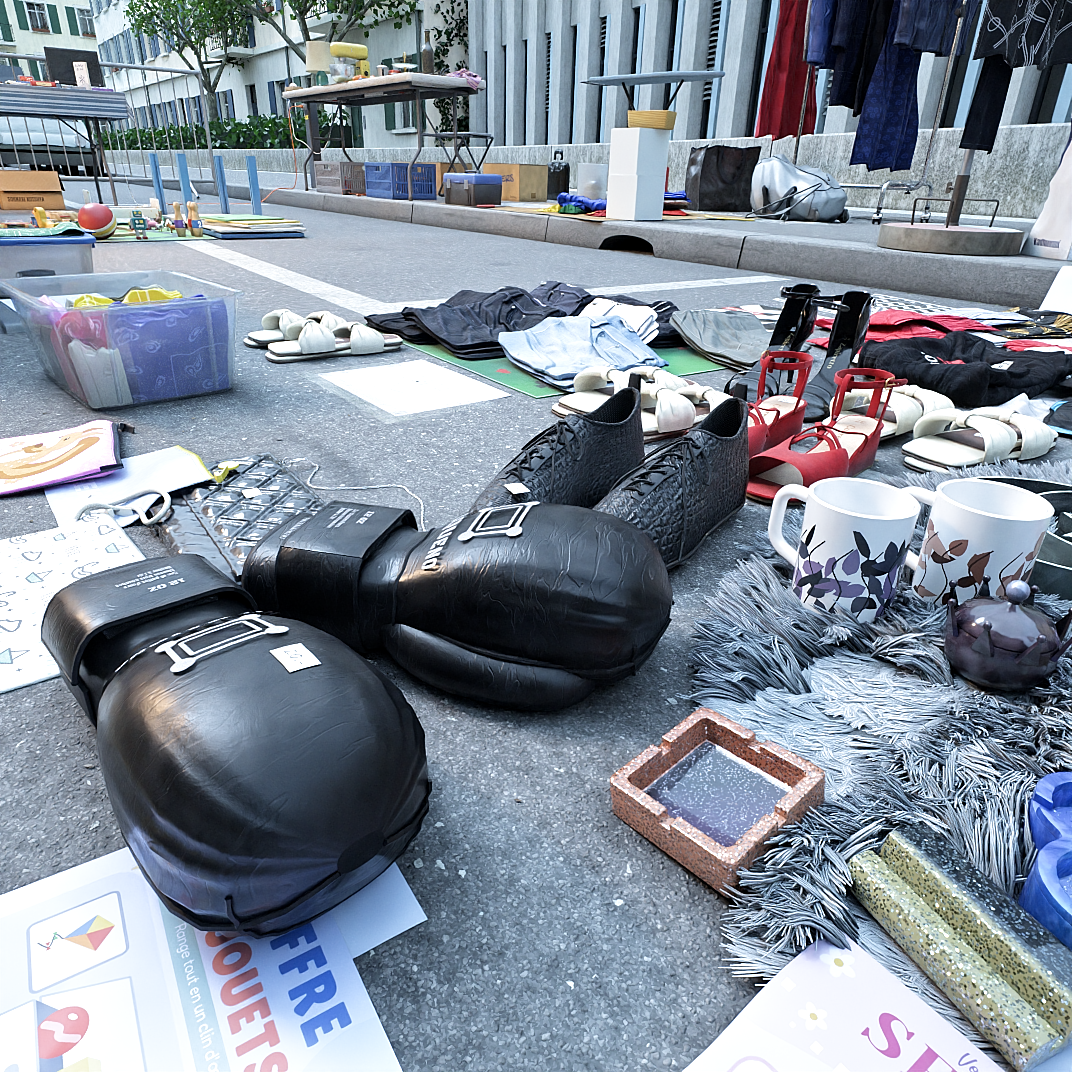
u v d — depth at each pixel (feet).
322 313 5.137
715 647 1.823
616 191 12.130
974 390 3.975
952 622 1.733
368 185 18.403
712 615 1.955
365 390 4.032
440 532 1.814
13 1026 1.037
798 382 3.443
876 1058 0.985
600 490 2.567
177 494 2.544
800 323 4.169
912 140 13.823
